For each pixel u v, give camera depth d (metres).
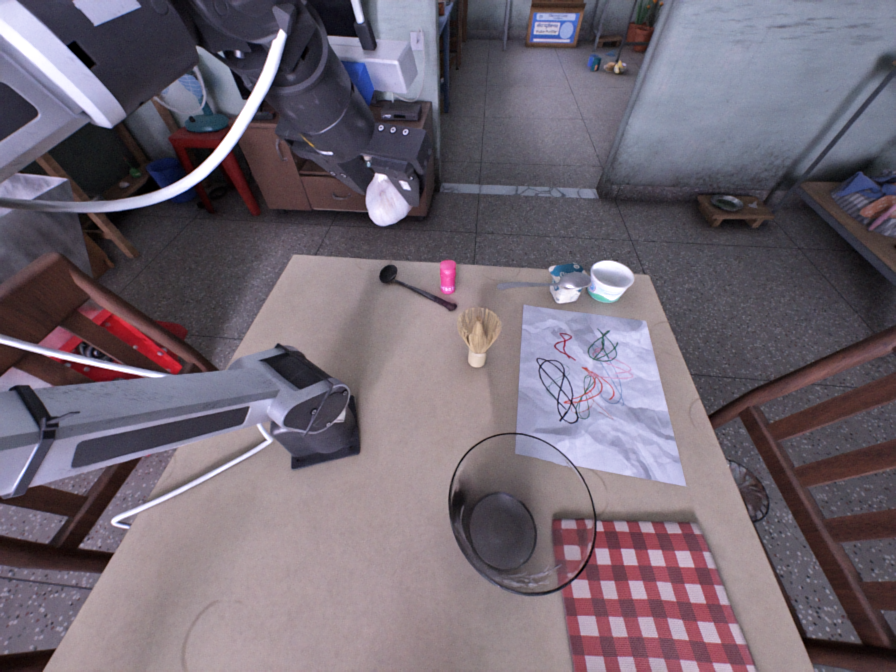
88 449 0.205
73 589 0.970
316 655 0.334
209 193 2.296
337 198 1.933
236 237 2.010
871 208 1.546
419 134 0.268
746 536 0.393
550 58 4.305
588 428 0.475
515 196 2.260
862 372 1.382
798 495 0.578
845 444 1.200
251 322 1.591
